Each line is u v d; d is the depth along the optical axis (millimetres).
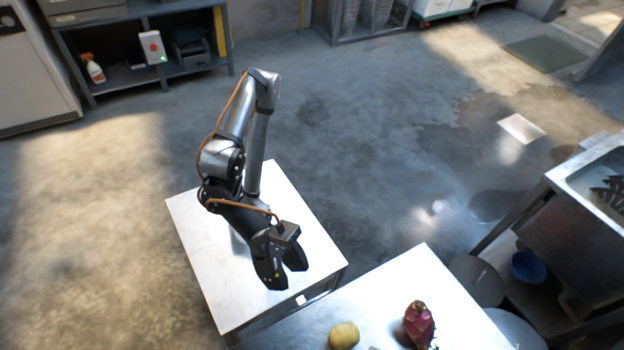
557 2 3934
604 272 1200
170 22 2867
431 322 740
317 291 1714
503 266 1730
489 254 1771
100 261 1741
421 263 917
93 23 2102
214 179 623
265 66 3049
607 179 1404
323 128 2542
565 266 1328
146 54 2355
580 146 1474
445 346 780
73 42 2540
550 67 3390
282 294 866
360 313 818
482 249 1663
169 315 1589
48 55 2017
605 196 1341
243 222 642
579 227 1226
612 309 1696
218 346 1516
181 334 1538
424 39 3605
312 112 2659
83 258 1745
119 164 2180
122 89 2697
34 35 1904
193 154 2280
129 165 2180
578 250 1258
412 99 2864
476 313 836
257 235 622
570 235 1266
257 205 870
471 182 2278
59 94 2202
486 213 2113
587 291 1281
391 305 836
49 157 2180
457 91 2991
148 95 2667
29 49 1939
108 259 1751
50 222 1869
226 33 2598
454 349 777
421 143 2504
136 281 1685
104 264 1732
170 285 1684
